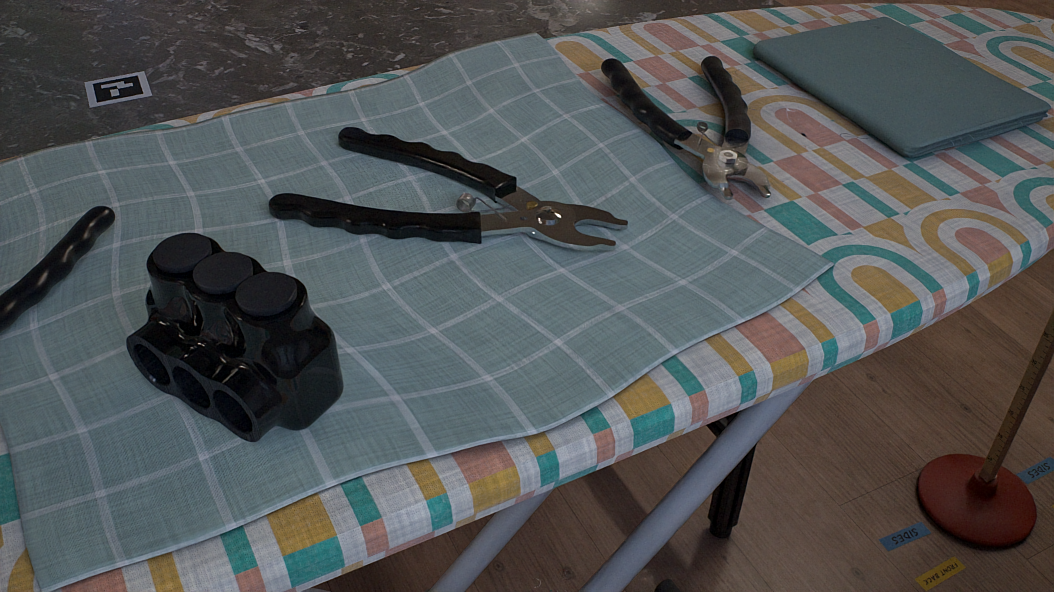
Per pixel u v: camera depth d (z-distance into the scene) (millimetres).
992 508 1496
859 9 807
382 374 455
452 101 665
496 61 714
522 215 543
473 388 448
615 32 761
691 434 1654
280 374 397
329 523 390
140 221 549
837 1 3156
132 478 404
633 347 472
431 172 594
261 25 1022
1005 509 1498
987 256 538
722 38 756
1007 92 666
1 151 817
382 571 1432
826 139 635
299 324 398
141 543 378
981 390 1745
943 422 1682
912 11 807
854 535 1492
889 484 1572
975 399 1727
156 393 443
